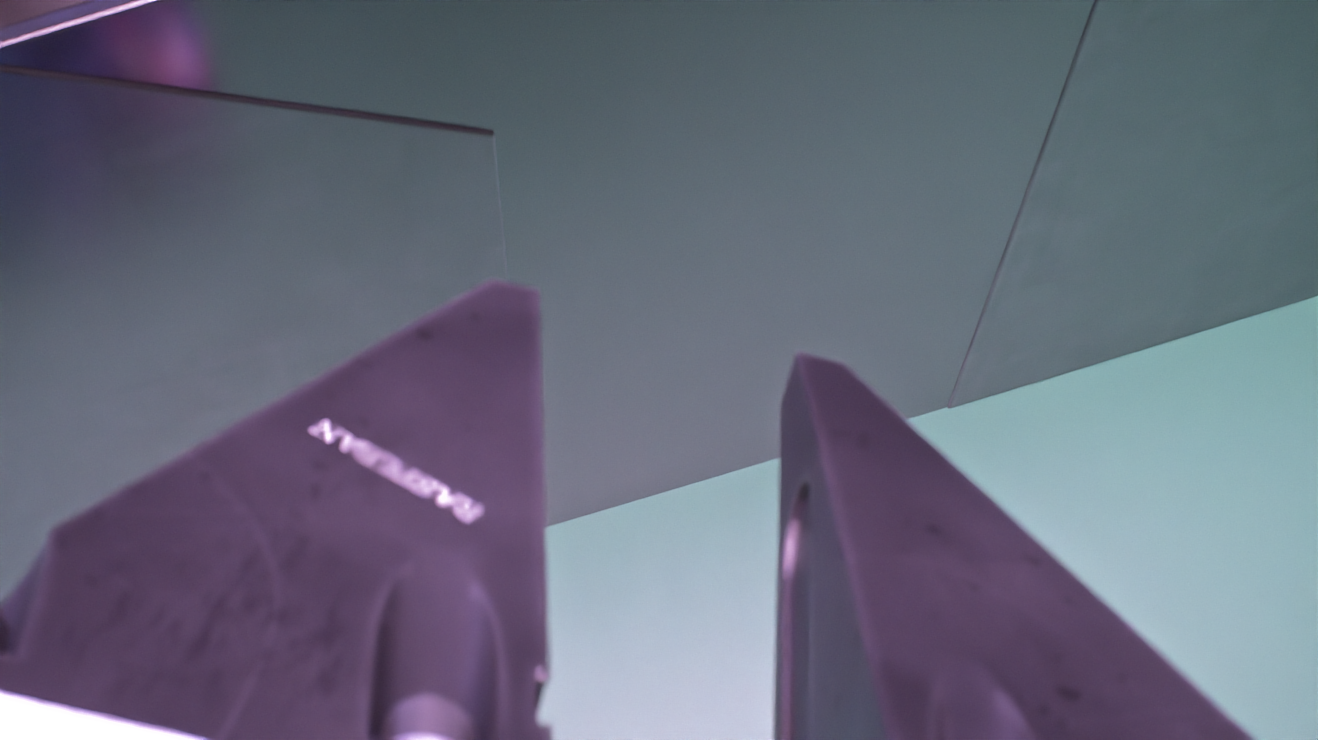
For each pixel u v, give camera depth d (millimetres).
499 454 159
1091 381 493
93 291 323
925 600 158
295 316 351
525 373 171
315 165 311
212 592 135
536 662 138
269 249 329
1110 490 486
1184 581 481
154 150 294
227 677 128
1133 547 482
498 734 131
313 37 283
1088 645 158
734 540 481
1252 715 473
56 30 263
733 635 476
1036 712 149
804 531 178
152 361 350
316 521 145
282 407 156
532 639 140
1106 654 158
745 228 374
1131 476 487
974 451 488
